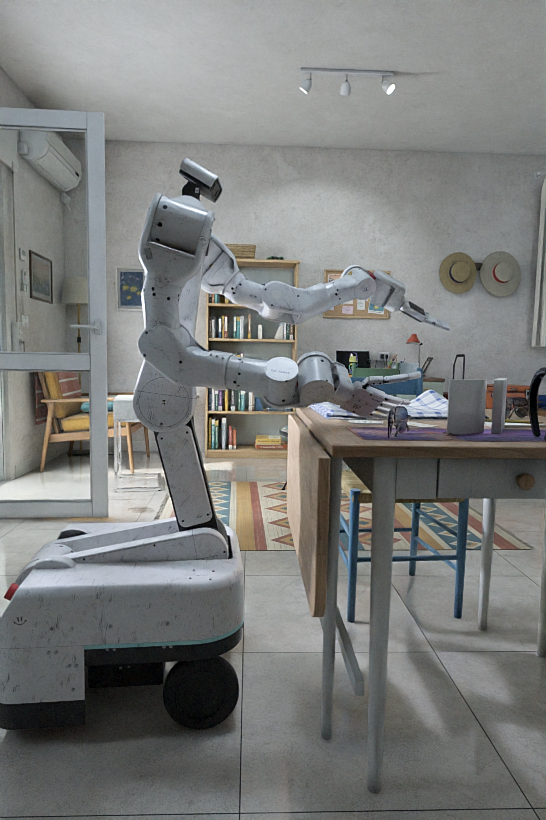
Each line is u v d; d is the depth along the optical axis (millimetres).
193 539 1444
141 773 1206
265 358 5134
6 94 3762
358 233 5075
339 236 5071
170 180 4960
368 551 2615
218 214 5007
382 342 5185
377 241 5090
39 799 1131
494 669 1638
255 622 1899
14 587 1309
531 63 3512
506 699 1494
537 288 5088
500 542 2768
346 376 1272
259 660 1662
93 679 1420
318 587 1069
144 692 1495
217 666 1332
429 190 5063
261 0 2939
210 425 4932
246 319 5091
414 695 1504
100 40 3344
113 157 4921
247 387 1244
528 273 5177
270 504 3396
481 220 5110
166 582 1301
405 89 3882
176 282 1220
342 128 4564
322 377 1212
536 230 5140
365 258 5101
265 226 5035
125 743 1298
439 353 5217
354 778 1204
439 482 1096
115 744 1294
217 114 4342
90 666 1415
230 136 4774
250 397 4914
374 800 1145
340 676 1587
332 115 4322
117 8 3030
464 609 2027
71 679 1275
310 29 3191
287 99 4067
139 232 4994
